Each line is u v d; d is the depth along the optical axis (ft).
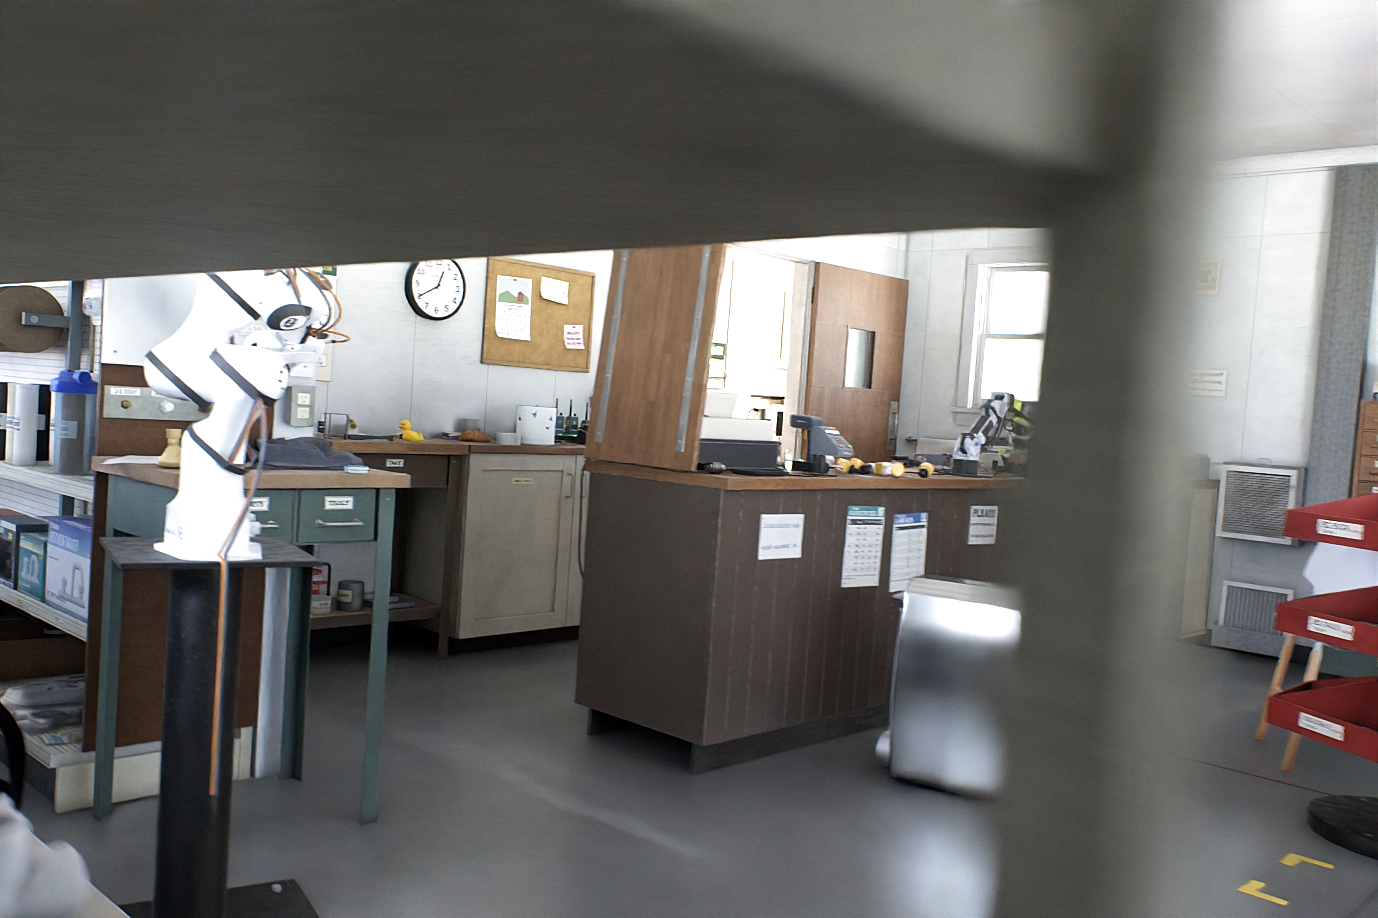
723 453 12.625
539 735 12.950
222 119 0.697
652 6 0.453
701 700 11.843
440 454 15.856
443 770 11.545
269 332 9.467
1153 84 0.718
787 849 10.092
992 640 0.787
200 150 0.800
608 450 12.729
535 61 0.529
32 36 0.548
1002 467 0.785
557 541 17.541
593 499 12.983
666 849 9.902
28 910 1.723
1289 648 14.743
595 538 12.953
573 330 19.211
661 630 12.240
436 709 13.710
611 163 0.745
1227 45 0.741
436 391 17.470
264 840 9.512
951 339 25.111
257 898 8.360
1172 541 0.746
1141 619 0.724
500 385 18.302
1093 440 0.741
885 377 25.203
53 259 1.746
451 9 0.465
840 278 23.881
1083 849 0.742
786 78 0.528
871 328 24.703
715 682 11.865
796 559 12.648
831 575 13.124
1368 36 14.544
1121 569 0.728
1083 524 0.745
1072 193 0.740
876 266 25.155
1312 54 15.340
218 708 6.875
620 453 12.597
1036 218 0.769
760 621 12.297
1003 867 0.780
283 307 8.945
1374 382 19.646
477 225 1.068
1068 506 0.752
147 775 10.269
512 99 0.600
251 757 11.004
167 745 7.301
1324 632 11.090
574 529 17.727
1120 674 0.728
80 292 13.373
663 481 12.249
